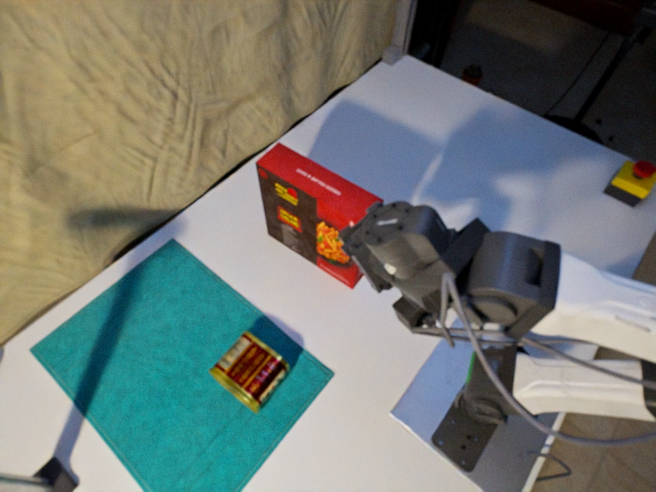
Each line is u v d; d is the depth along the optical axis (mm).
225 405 673
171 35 654
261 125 947
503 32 2614
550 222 899
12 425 653
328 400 683
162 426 654
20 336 730
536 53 2497
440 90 1140
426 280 387
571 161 1002
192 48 699
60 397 677
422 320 536
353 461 636
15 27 500
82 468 623
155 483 612
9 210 603
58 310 758
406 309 530
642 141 2095
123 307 762
